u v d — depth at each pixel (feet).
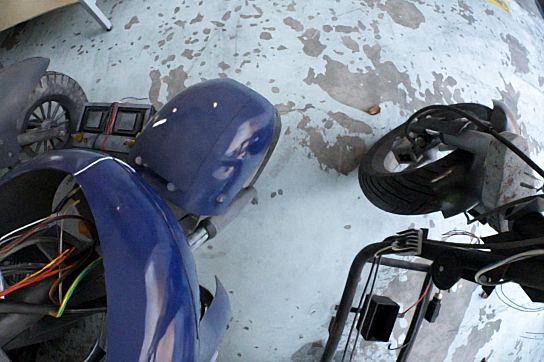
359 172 2.357
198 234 1.316
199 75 3.010
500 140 0.892
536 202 0.715
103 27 3.003
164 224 0.783
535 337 2.526
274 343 2.670
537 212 0.756
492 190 0.978
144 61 3.050
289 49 3.038
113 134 2.259
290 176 2.870
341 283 2.741
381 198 1.932
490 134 1.048
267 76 2.997
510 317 2.608
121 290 0.562
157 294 0.616
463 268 0.956
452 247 1.159
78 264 0.709
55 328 0.698
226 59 3.029
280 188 2.857
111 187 0.727
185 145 1.070
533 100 2.983
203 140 1.085
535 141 2.902
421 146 1.851
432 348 2.613
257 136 1.250
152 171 1.078
